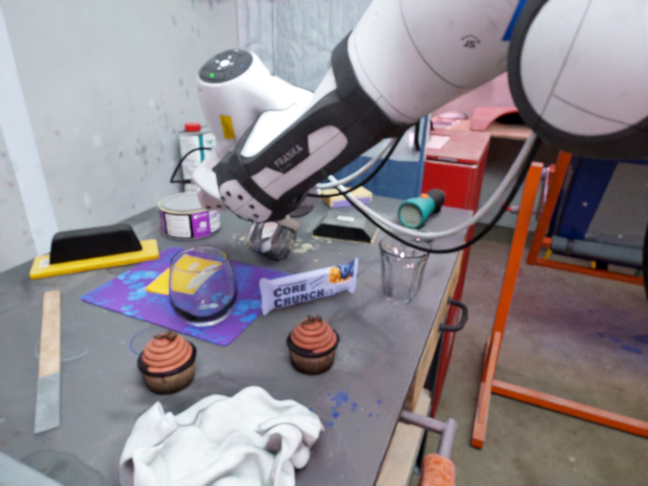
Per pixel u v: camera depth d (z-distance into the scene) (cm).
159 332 60.7
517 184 35.0
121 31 87.7
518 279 260.5
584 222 151.0
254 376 53.3
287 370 54.4
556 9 19.5
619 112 18.9
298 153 41.0
